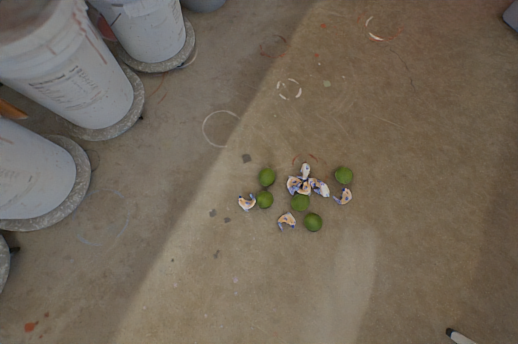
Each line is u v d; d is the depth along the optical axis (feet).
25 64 1.627
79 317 2.360
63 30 1.652
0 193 1.780
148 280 2.472
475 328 2.445
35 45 1.548
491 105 3.230
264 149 2.949
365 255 2.611
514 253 2.672
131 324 2.352
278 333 2.365
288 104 3.150
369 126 3.090
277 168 2.881
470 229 2.732
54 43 1.631
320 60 3.382
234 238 2.625
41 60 1.649
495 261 2.640
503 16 3.645
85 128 2.639
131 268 2.501
